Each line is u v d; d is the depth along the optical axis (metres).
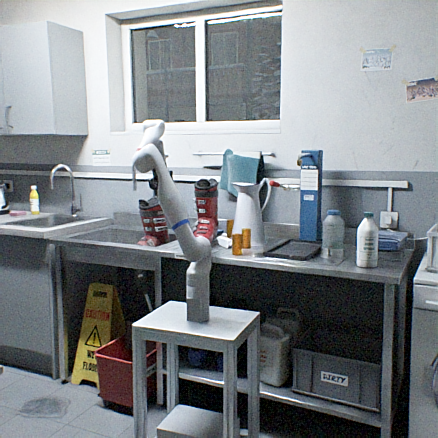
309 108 2.701
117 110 3.368
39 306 2.988
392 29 2.476
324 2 2.601
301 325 2.706
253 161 2.785
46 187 3.623
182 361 2.714
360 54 2.554
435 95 2.427
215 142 2.977
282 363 2.425
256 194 2.645
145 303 3.363
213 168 3.005
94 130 3.367
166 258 2.689
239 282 3.025
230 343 1.803
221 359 2.589
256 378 2.091
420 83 2.448
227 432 1.856
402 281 2.518
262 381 2.464
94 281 3.259
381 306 2.666
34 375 3.079
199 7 3.044
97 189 3.421
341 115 2.631
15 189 3.761
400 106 2.501
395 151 2.536
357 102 2.588
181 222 1.939
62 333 2.913
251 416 2.125
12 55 3.179
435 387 2.007
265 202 2.640
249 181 2.810
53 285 2.938
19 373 3.111
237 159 2.808
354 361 2.216
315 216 2.591
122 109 3.415
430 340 2.035
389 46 2.490
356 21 2.544
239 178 2.823
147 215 2.774
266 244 2.662
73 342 3.123
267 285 2.945
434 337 2.027
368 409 2.223
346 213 2.684
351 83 2.590
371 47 2.527
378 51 2.512
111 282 3.418
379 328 2.686
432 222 2.503
